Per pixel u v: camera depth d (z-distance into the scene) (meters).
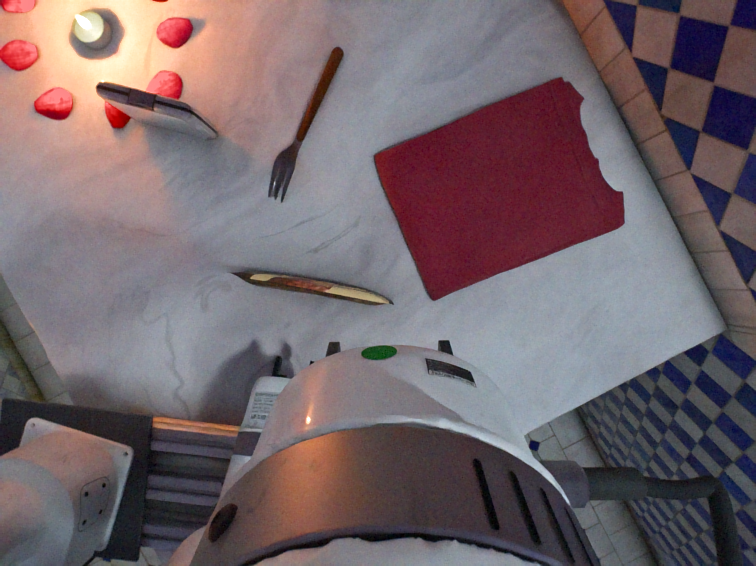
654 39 0.415
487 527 0.054
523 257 0.496
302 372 0.123
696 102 0.407
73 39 0.507
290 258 0.514
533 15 0.504
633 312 0.514
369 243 0.513
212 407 0.521
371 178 0.511
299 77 0.507
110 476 0.470
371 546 0.050
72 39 0.507
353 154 0.510
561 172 0.499
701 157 0.431
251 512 0.062
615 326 0.515
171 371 0.519
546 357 0.517
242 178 0.512
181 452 0.491
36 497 0.404
